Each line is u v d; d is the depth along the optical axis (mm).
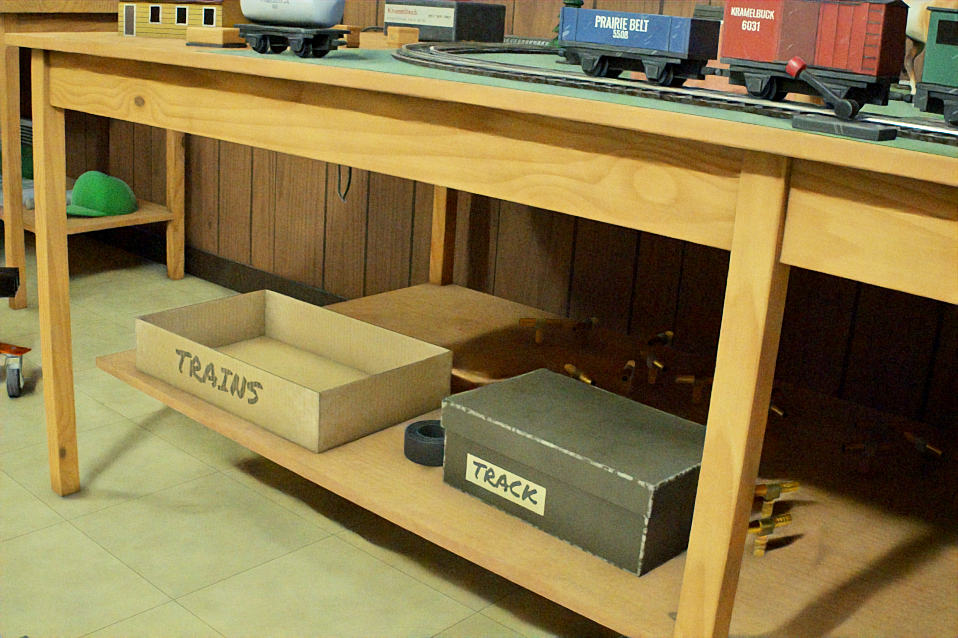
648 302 2094
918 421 1761
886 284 767
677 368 1904
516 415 1325
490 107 939
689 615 921
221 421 1543
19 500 1705
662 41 913
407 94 1000
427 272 2484
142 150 3212
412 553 1648
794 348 1899
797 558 1246
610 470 1187
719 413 869
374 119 1094
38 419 2031
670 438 1281
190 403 1600
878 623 1109
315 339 1838
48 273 1621
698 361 1949
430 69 1106
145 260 3253
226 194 2955
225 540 1642
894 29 801
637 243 2088
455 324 2076
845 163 730
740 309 840
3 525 1620
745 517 897
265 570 1565
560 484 1250
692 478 1207
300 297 2795
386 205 2536
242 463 1917
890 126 765
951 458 1564
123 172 3308
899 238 754
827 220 790
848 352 1829
